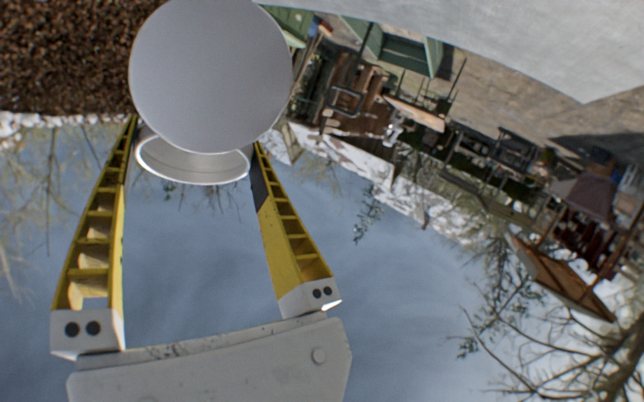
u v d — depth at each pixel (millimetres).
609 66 228
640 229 2196
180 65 81
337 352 87
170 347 67
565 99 1844
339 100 5459
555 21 225
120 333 63
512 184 9558
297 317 102
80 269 57
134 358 58
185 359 58
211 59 86
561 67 316
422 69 1816
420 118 3326
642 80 199
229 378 61
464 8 315
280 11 1960
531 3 221
